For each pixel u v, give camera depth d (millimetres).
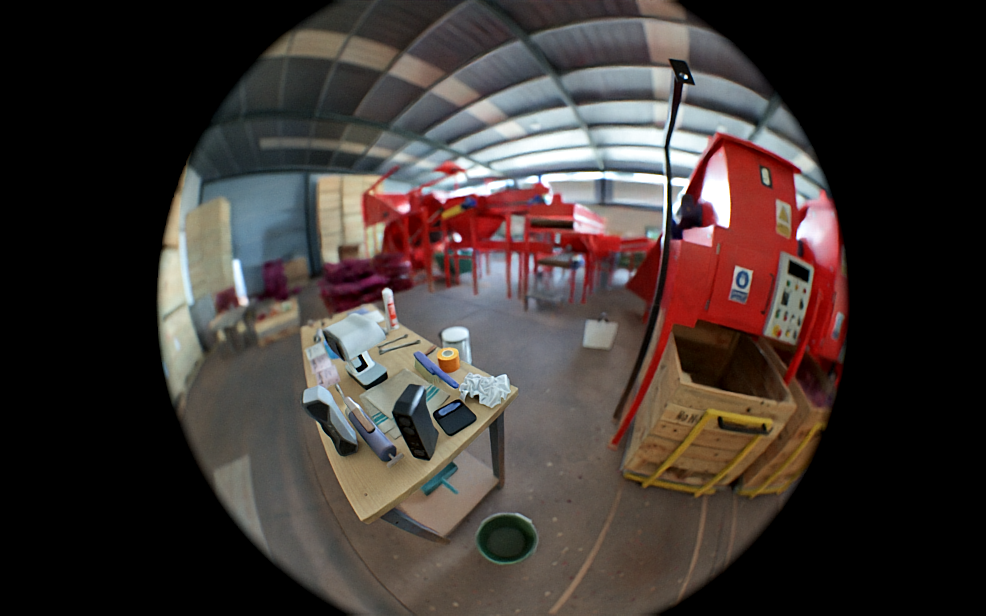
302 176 5821
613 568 300
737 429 328
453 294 4555
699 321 1184
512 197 3651
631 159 6470
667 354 895
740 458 312
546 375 1977
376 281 3998
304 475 618
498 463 757
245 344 1773
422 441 347
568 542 538
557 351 2386
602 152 6645
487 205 4047
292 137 3102
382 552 379
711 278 590
